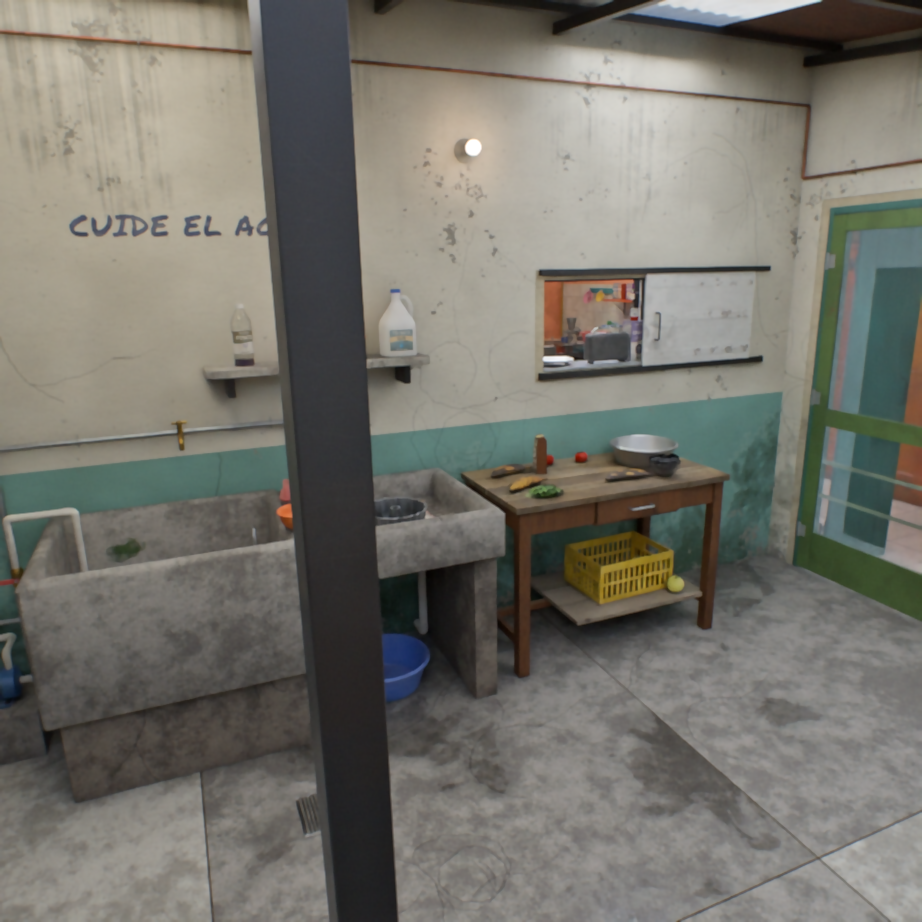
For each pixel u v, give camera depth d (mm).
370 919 670
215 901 2044
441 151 3078
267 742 2666
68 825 2340
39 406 2709
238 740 2618
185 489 2994
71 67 2497
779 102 3677
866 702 2917
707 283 3769
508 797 2436
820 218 3807
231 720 2589
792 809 2348
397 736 2772
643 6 2595
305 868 2156
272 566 2460
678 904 2005
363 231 3030
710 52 3474
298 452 538
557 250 3405
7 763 2641
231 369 2785
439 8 2934
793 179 3856
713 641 3428
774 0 2840
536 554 3776
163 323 2811
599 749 2672
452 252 3205
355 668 600
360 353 538
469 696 3026
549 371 3549
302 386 527
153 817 2371
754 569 4236
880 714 2836
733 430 4112
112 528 2855
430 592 3426
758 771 2532
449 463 3449
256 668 2526
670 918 1961
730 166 3677
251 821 2348
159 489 2953
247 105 2744
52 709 2284
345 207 509
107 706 2351
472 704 2970
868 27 3194
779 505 4319
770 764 2566
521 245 3327
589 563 3440
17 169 2506
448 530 2697
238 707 2588
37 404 2705
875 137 3458
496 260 3296
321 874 2133
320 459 546
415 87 2972
